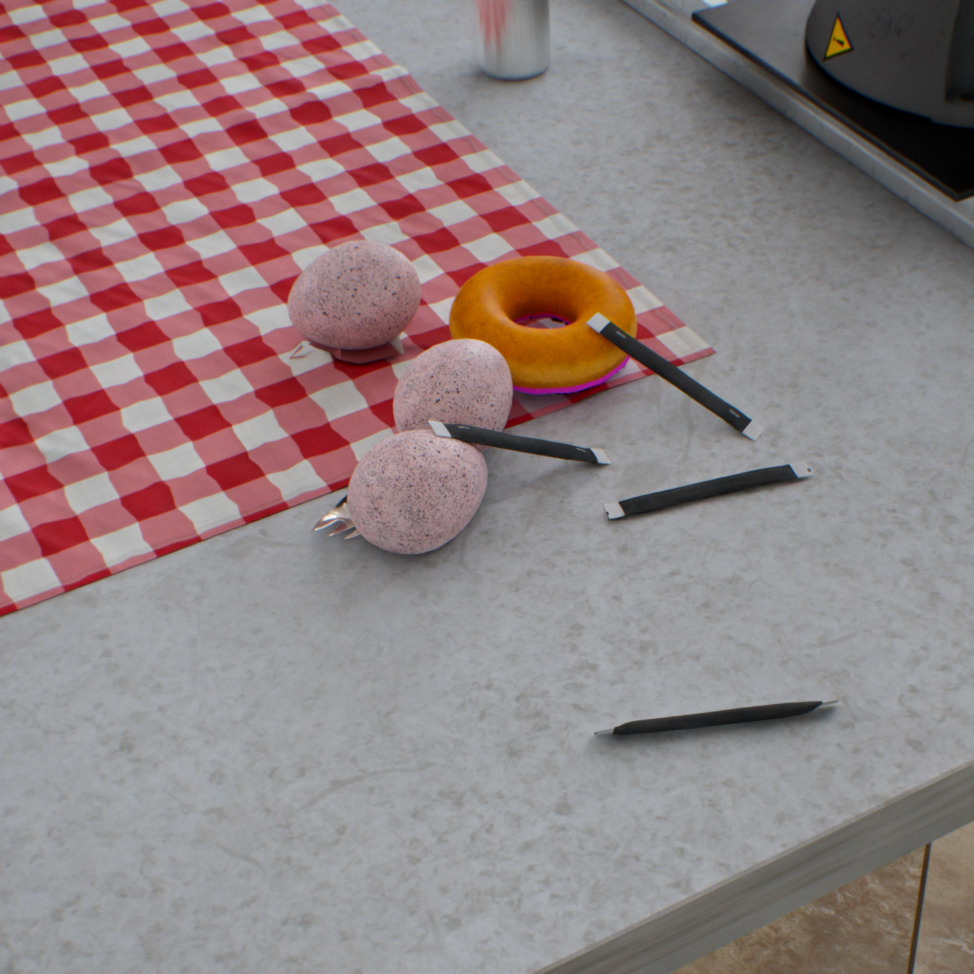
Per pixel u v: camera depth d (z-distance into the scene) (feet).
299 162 3.717
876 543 2.793
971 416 3.021
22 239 3.529
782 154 3.683
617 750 2.493
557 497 2.900
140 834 2.410
